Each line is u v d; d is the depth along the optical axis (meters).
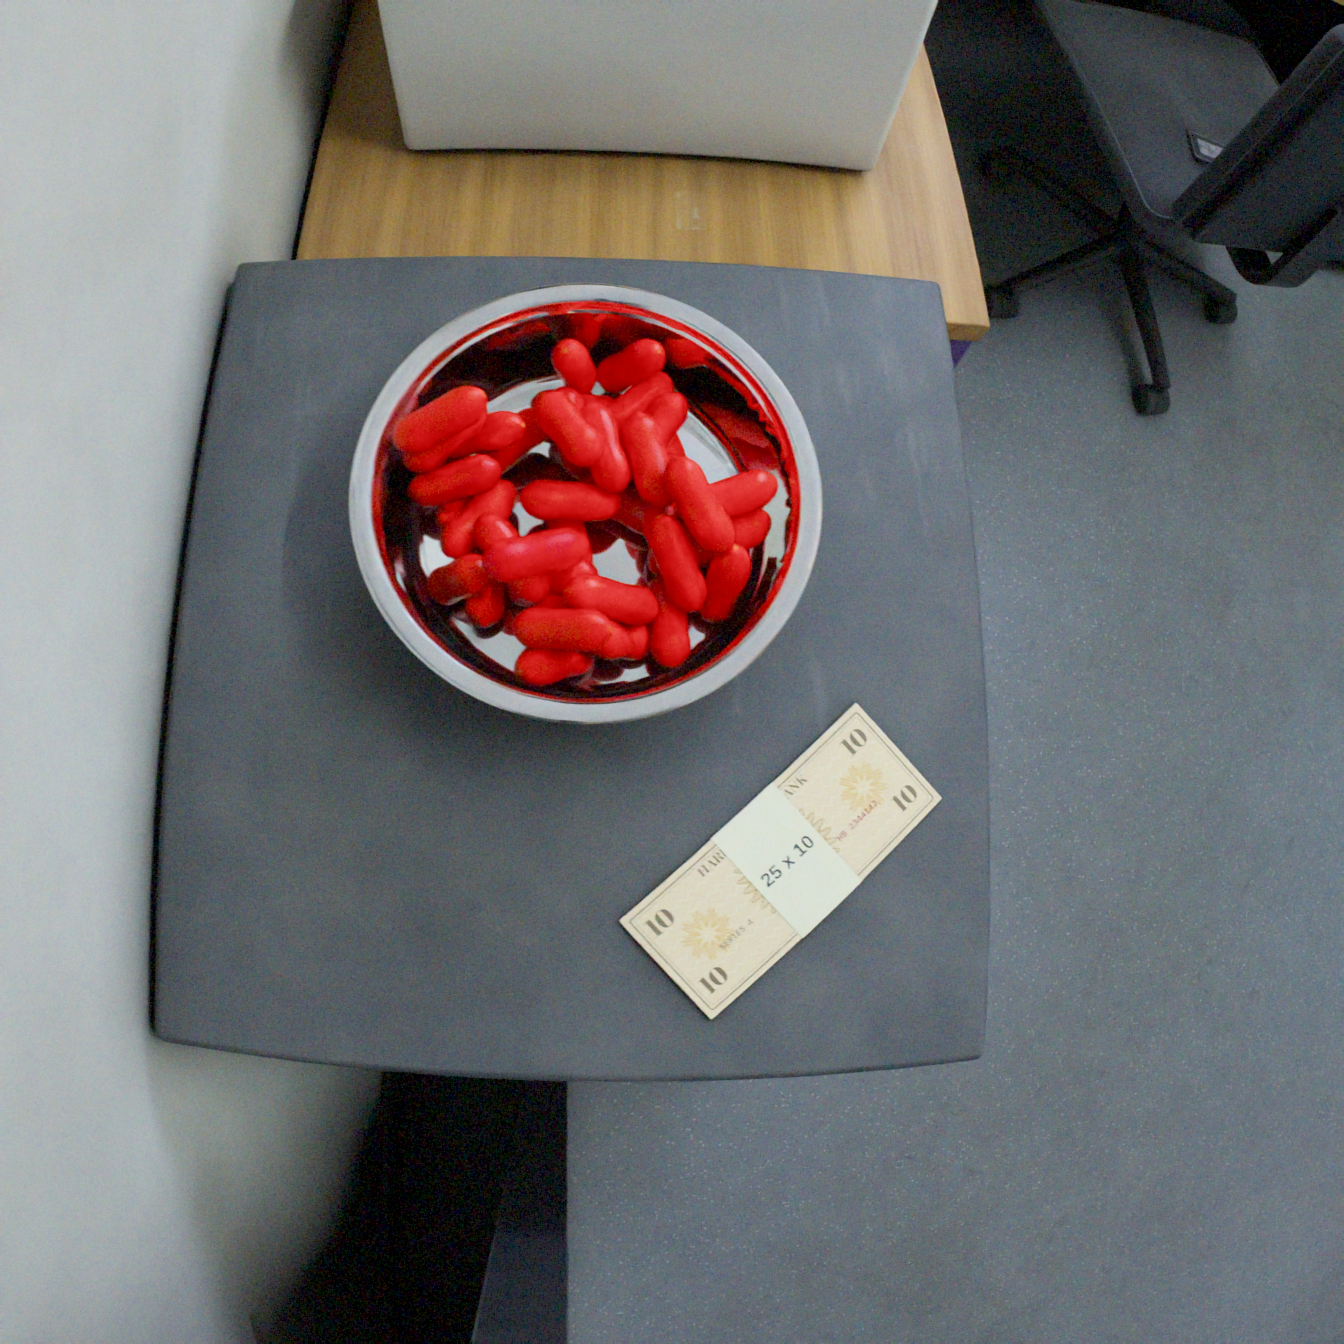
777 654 0.502
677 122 0.673
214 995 0.451
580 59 0.613
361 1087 0.988
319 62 0.727
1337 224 0.901
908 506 0.525
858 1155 1.163
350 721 0.491
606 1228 1.137
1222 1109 1.151
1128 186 1.078
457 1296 1.103
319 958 0.458
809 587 0.512
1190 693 1.343
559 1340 0.326
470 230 0.699
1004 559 1.401
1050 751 1.321
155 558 0.498
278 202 0.668
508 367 0.511
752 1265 1.118
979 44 1.710
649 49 0.601
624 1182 1.157
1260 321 1.541
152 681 0.495
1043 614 1.378
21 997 0.334
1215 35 1.168
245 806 0.478
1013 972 1.233
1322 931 1.226
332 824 0.476
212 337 0.564
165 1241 0.431
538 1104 0.794
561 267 0.564
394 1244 1.074
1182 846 1.277
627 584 0.461
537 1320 0.346
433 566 0.496
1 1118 0.300
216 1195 0.522
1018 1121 1.169
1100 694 1.344
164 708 0.512
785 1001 0.453
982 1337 1.062
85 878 0.406
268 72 0.606
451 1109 1.186
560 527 0.482
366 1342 0.887
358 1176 0.939
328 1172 0.813
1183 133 1.082
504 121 0.677
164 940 0.458
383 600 0.435
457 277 0.562
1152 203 1.060
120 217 0.420
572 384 0.496
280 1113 0.683
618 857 0.474
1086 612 1.379
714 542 0.443
